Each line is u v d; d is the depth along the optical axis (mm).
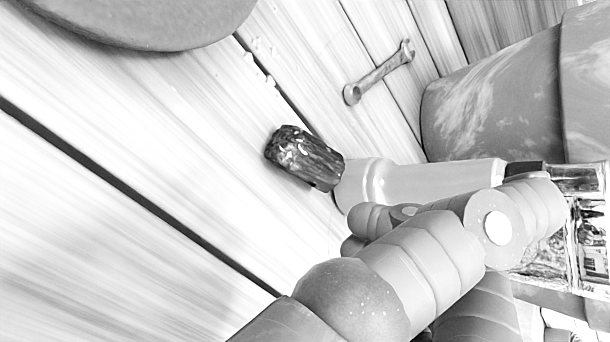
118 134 152
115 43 138
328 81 260
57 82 136
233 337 55
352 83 269
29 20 131
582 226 196
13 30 127
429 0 404
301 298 58
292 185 228
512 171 185
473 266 64
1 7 125
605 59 242
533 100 281
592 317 406
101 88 148
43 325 129
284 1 230
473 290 76
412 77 364
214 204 185
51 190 133
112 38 131
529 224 73
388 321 54
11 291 123
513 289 479
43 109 133
